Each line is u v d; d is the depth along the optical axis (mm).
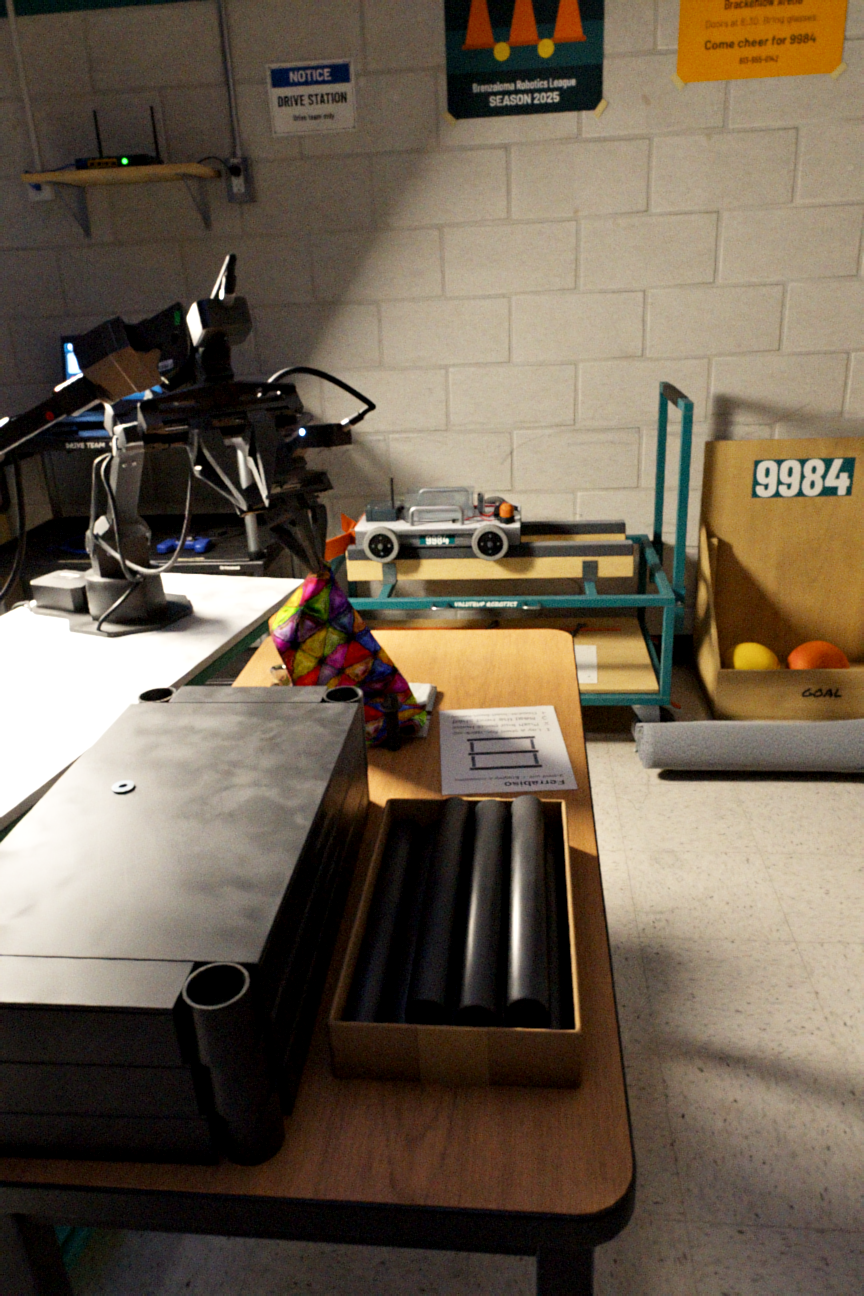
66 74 2693
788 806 2311
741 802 2338
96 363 881
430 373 2902
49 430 2698
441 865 792
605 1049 677
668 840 2200
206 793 778
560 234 2719
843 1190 1358
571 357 2842
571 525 2768
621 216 2687
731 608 3051
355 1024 644
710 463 2886
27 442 2523
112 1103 586
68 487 3161
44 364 3013
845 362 2769
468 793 1016
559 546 2560
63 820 749
